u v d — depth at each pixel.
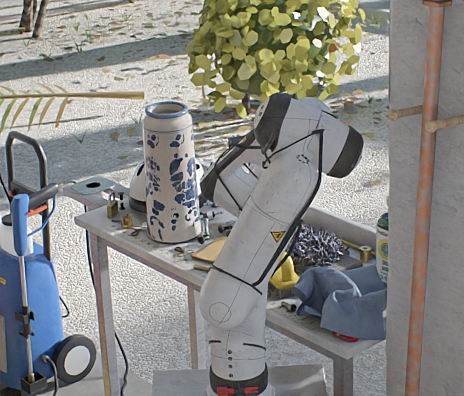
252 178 2.768
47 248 4.122
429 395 2.651
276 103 2.380
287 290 2.889
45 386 4.177
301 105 2.396
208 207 3.377
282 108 2.375
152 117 3.068
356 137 2.403
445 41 2.333
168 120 3.062
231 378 2.528
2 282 4.117
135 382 4.280
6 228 4.121
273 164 2.364
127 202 3.428
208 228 3.252
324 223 3.185
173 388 2.771
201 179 2.772
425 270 2.454
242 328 2.517
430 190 2.393
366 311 2.734
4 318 4.111
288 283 2.873
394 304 2.646
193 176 3.145
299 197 2.349
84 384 4.280
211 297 2.387
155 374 2.828
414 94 2.429
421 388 2.661
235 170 2.753
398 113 2.342
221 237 3.187
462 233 2.440
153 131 3.070
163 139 3.069
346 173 2.409
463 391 2.567
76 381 4.289
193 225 3.182
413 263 2.456
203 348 3.742
